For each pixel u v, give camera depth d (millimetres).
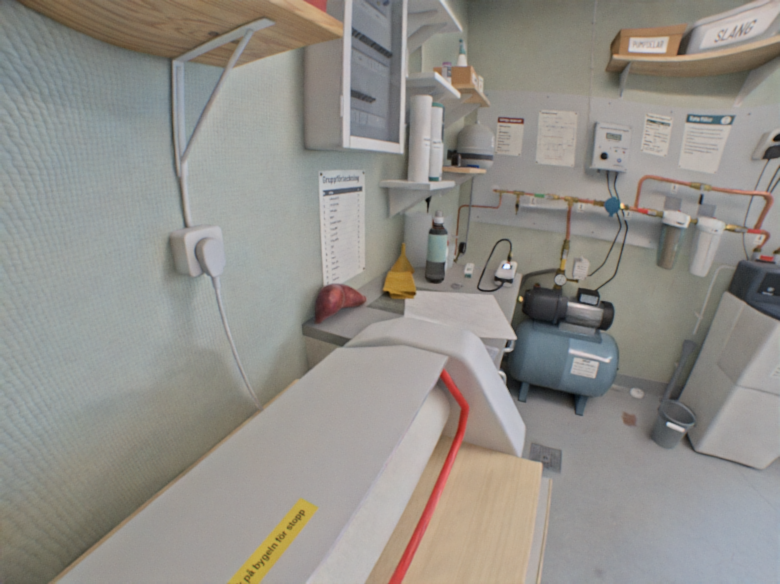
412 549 282
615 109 1360
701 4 1072
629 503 1079
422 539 322
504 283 994
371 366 416
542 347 1609
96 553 187
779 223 1173
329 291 732
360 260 946
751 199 1152
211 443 542
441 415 416
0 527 268
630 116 1338
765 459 1119
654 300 1596
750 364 1038
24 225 245
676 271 1489
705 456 1236
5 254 237
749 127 1115
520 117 1594
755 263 1132
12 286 244
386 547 313
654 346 1668
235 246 534
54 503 297
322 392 381
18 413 261
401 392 358
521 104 1566
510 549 303
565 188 1623
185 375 477
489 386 440
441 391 439
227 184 490
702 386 1339
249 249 564
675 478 1150
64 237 281
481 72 1601
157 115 351
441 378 421
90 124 278
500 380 482
